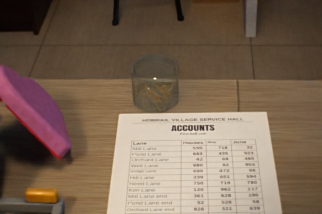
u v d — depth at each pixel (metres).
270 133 0.952
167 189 0.864
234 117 0.979
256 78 2.430
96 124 0.982
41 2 2.777
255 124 0.964
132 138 0.949
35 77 2.487
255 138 0.939
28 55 2.612
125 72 2.490
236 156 0.911
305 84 1.044
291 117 0.979
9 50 2.648
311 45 2.598
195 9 2.856
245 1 2.636
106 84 1.063
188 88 1.046
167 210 0.834
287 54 2.551
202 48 2.604
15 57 2.604
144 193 0.860
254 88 1.040
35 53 2.621
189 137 0.946
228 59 2.536
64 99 1.035
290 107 0.998
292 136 0.945
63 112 1.008
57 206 0.824
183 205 0.840
